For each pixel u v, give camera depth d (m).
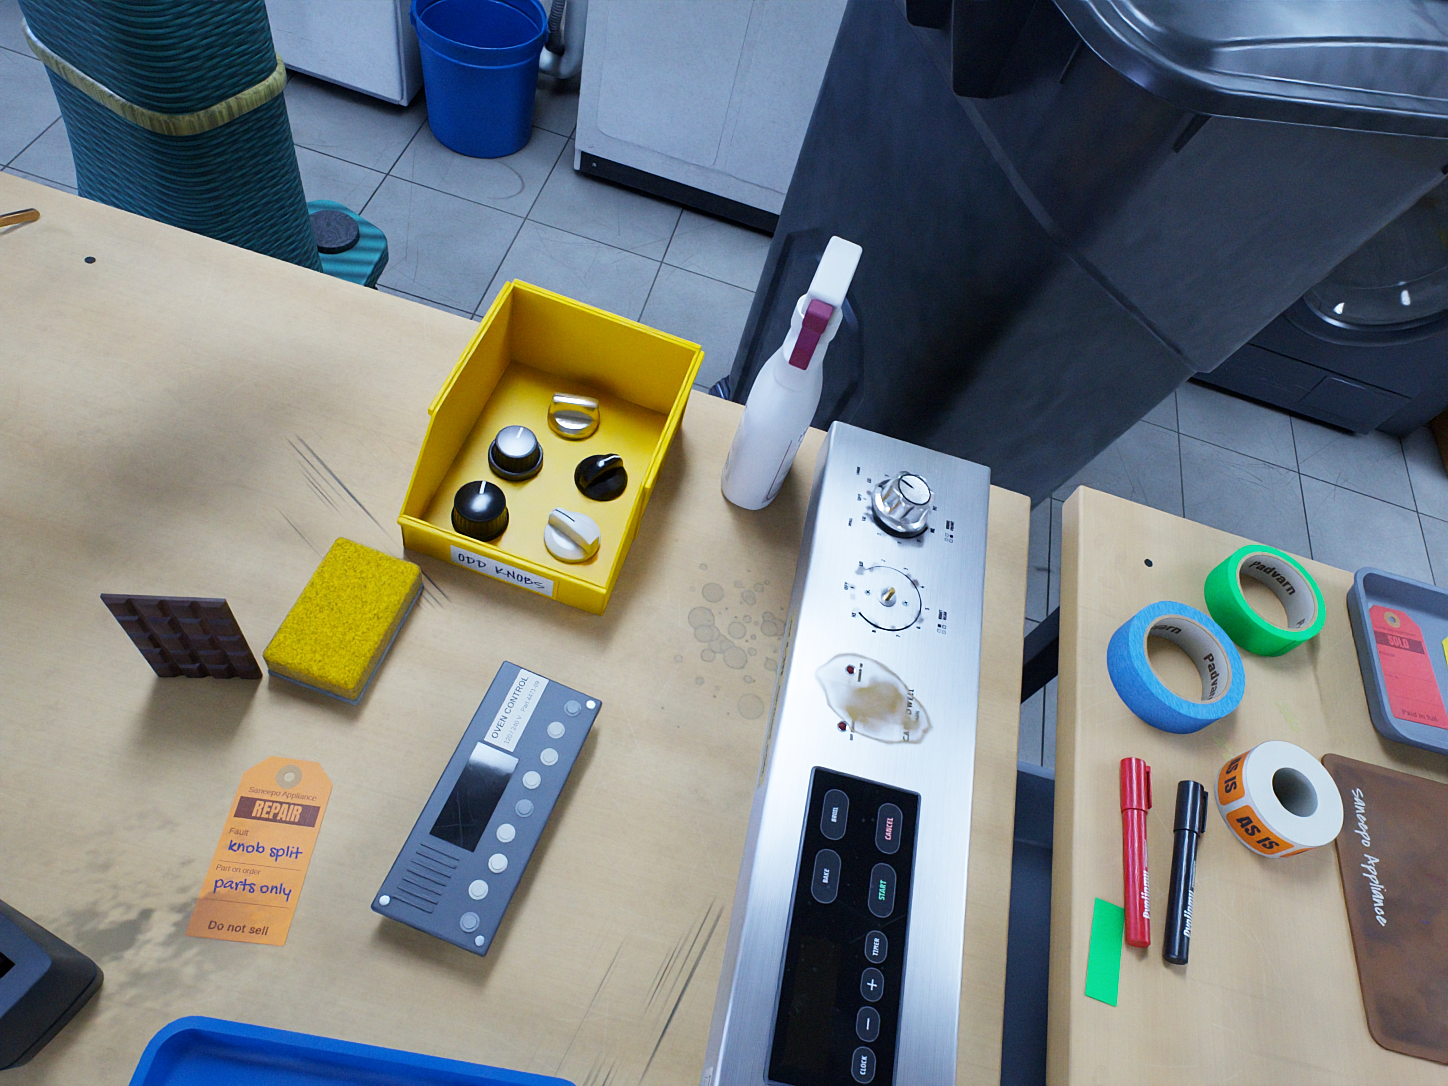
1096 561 0.877
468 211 2.180
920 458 0.879
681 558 0.825
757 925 0.633
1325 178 1.045
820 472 0.867
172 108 1.167
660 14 1.937
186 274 0.861
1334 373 2.327
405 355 0.870
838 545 0.808
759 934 0.630
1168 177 0.959
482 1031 0.608
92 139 1.269
